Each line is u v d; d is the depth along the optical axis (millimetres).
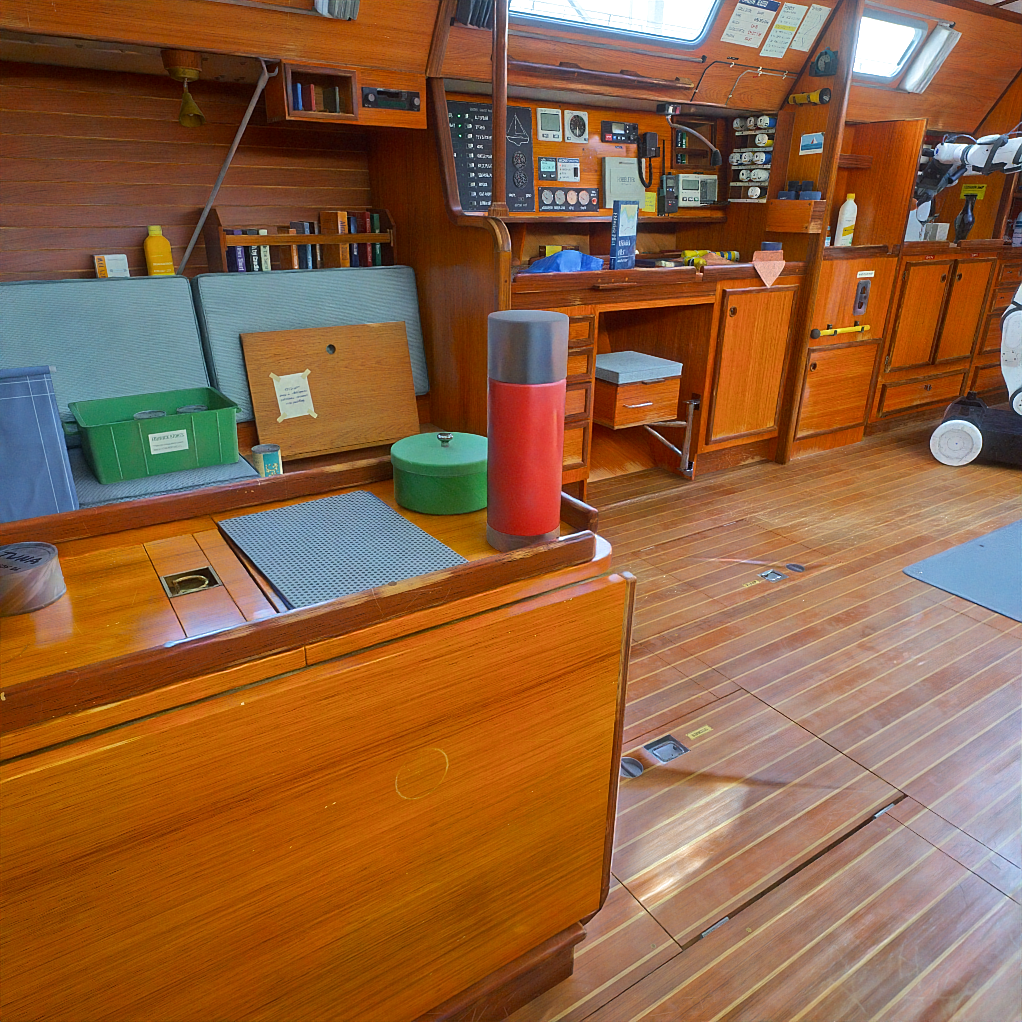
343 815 721
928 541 2634
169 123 2369
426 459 928
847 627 2092
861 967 1163
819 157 2954
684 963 1164
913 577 2372
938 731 1686
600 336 3412
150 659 590
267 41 1978
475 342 2383
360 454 2737
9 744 552
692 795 1493
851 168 3498
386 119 2217
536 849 905
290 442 2371
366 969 809
